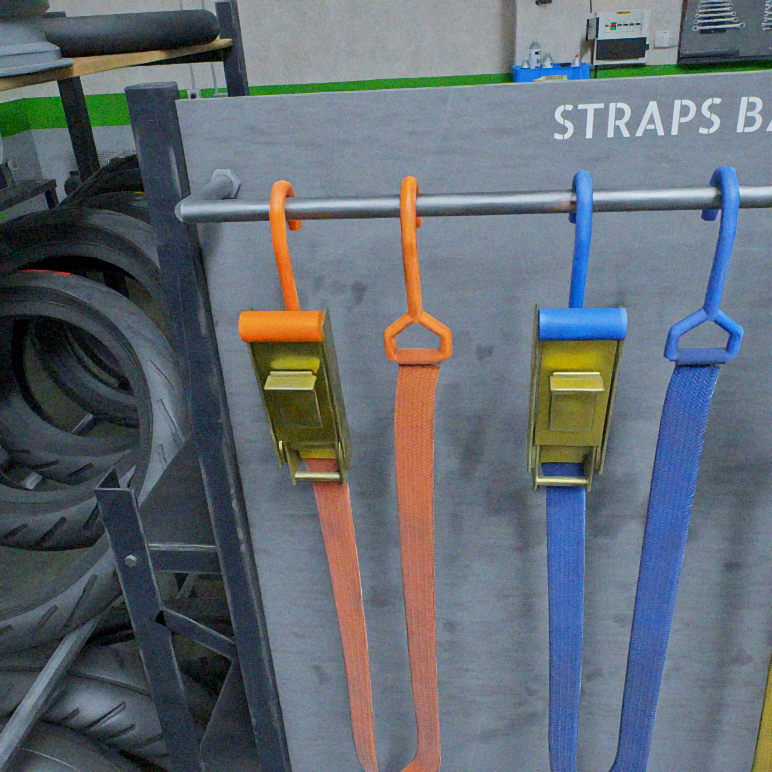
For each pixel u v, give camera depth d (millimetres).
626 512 549
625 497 543
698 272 463
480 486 554
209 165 470
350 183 464
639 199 371
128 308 1209
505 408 522
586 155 440
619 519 553
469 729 674
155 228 479
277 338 396
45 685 1039
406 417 455
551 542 510
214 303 513
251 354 415
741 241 451
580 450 454
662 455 446
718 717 631
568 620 533
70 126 1768
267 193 473
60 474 1446
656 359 492
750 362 485
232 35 1634
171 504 719
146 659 731
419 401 448
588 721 652
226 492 569
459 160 450
